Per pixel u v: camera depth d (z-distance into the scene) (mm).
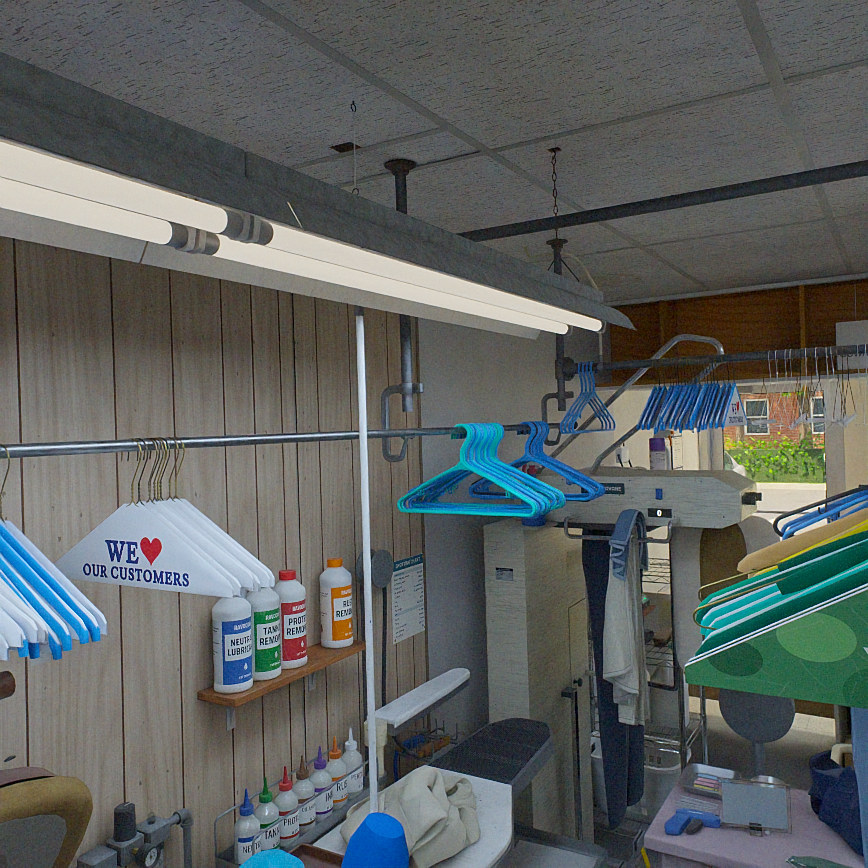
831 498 1318
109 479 1619
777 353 2348
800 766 4126
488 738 2400
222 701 1761
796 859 1895
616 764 2795
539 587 2876
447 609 2791
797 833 2029
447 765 2221
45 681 1492
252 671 1862
